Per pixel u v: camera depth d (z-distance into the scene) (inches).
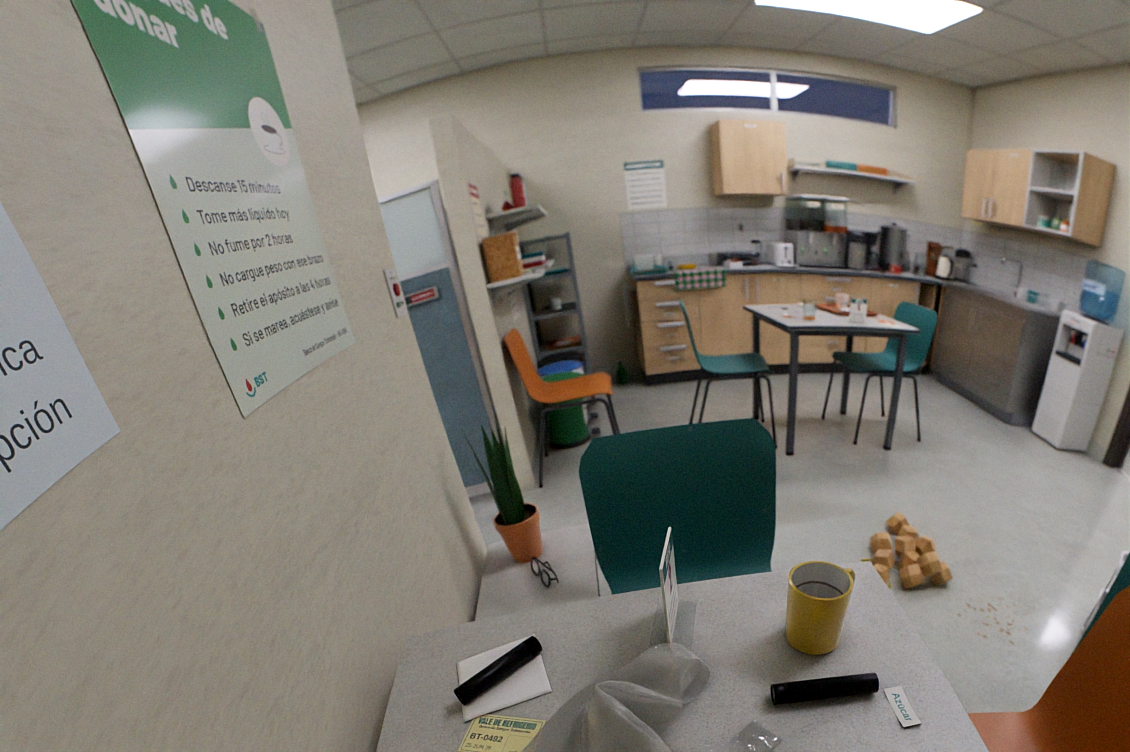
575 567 51.21
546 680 25.79
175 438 12.18
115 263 6.93
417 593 36.30
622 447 38.98
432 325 71.01
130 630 10.87
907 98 78.89
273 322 16.97
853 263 115.36
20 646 6.66
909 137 90.36
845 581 23.92
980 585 72.94
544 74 70.13
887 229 111.99
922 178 102.11
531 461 100.60
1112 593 38.09
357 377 26.98
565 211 107.26
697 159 98.64
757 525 45.24
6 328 4.28
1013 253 101.90
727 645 26.41
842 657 25.39
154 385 10.51
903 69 70.48
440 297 67.35
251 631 17.40
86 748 8.87
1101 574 74.45
